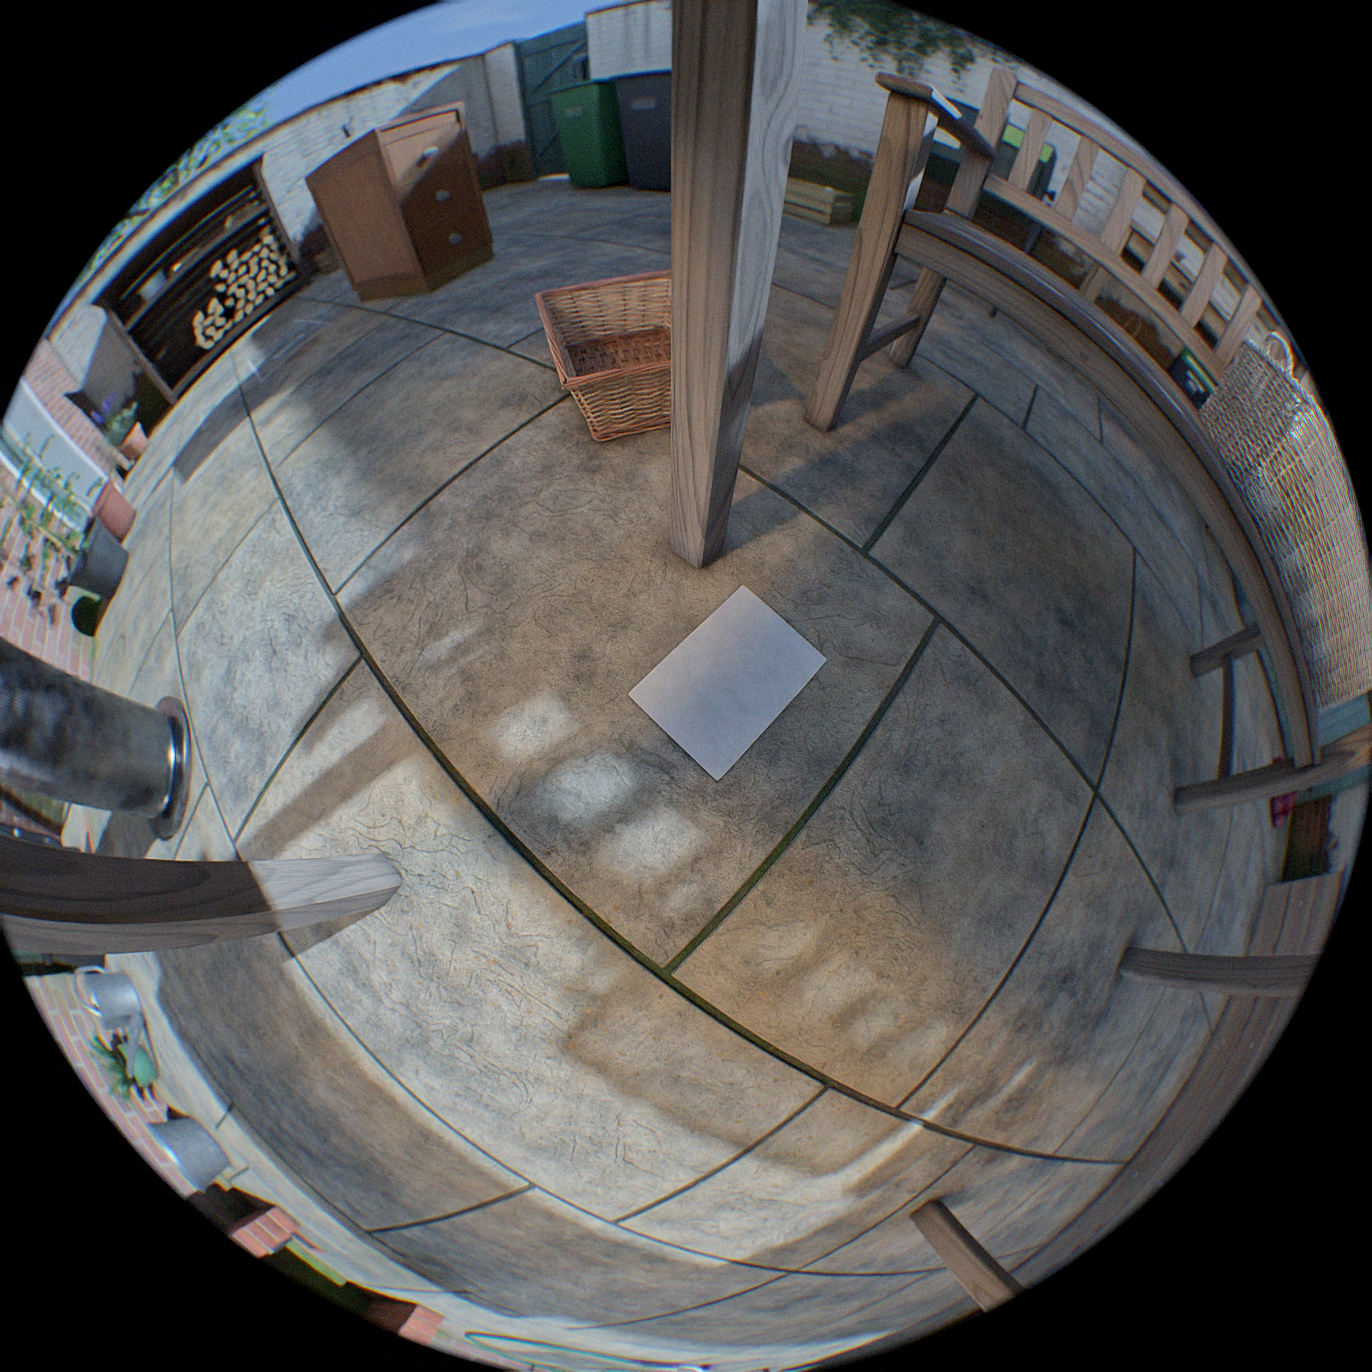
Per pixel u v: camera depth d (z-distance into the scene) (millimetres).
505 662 529
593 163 1274
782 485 614
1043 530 611
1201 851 385
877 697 514
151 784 371
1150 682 516
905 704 512
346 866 365
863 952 420
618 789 484
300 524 619
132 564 661
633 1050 386
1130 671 524
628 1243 239
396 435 675
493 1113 342
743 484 612
